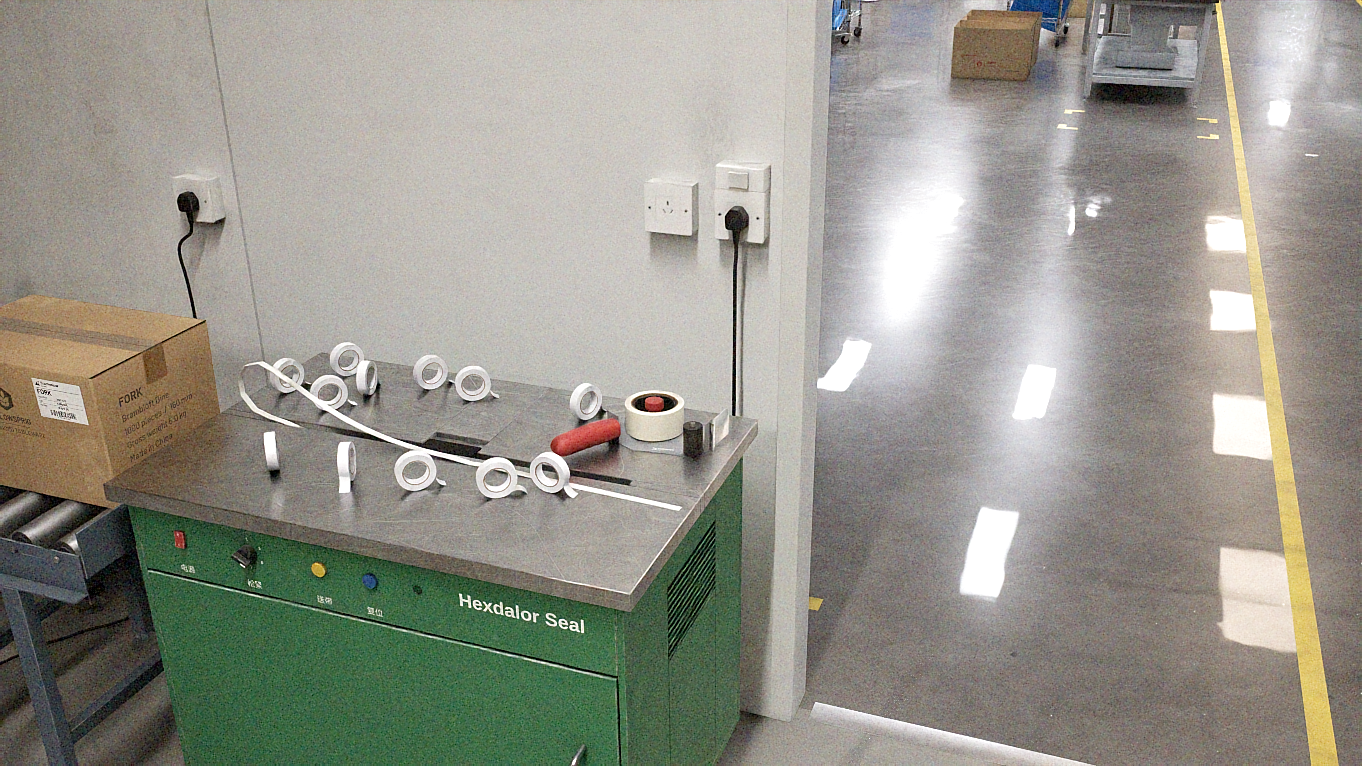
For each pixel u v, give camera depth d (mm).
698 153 2128
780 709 2538
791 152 2065
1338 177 6444
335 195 2431
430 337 2485
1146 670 2694
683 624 1974
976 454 3626
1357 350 4324
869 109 8074
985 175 6527
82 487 2068
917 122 7709
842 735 2507
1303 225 5676
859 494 3413
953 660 2730
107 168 2611
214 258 2604
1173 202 6036
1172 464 3561
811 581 3020
